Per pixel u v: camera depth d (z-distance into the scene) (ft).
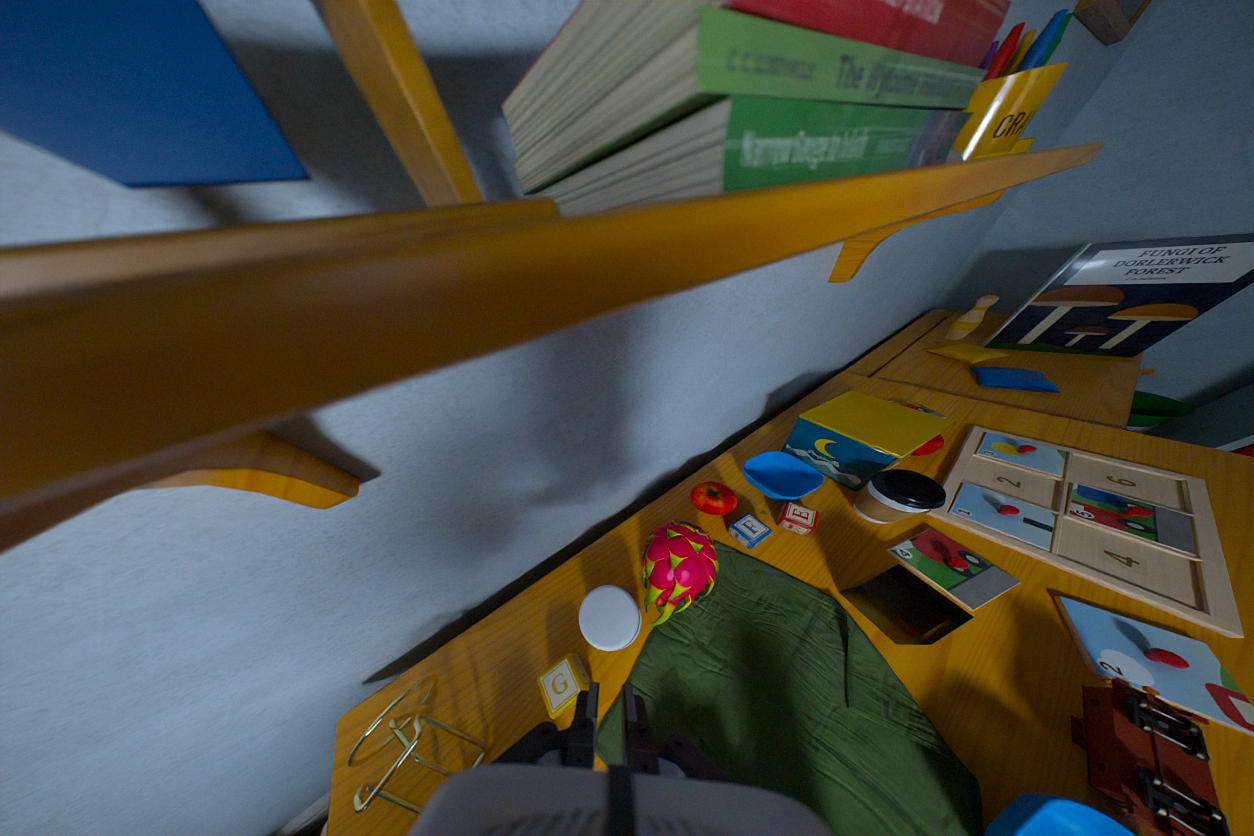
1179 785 0.591
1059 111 1.984
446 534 0.893
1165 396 2.795
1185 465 1.269
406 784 0.826
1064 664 0.830
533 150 0.352
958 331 2.647
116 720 0.629
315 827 1.612
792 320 1.450
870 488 1.168
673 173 0.254
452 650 1.093
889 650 0.910
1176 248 1.715
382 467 0.643
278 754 1.063
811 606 1.037
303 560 0.664
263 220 0.360
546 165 0.351
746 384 1.592
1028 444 1.448
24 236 0.285
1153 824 0.563
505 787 0.189
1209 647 0.815
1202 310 1.809
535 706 0.925
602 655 1.011
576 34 0.249
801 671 0.898
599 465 1.185
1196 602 0.887
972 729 0.758
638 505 1.720
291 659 0.823
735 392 1.568
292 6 0.295
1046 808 0.588
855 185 0.233
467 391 0.655
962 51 0.337
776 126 0.227
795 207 0.204
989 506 1.214
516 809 0.175
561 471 1.053
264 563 0.615
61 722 0.566
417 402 0.604
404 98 0.196
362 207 0.402
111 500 0.427
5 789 0.579
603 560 1.305
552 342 0.709
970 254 3.116
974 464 1.420
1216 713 0.711
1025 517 1.155
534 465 0.944
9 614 0.435
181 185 0.184
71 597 0.465
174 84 0.164
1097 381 1.945
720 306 1.026
